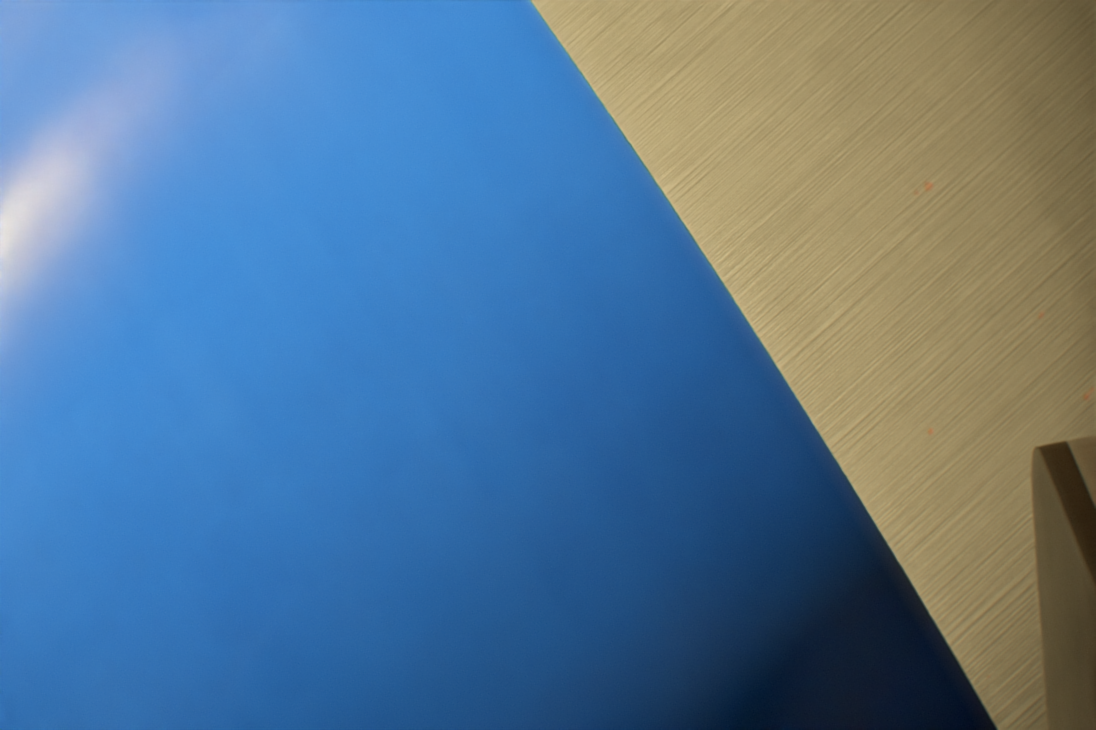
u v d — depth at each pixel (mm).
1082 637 156
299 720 146
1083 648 156
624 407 146
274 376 148
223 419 148
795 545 147
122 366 150
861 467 413
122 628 147
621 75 446
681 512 146
